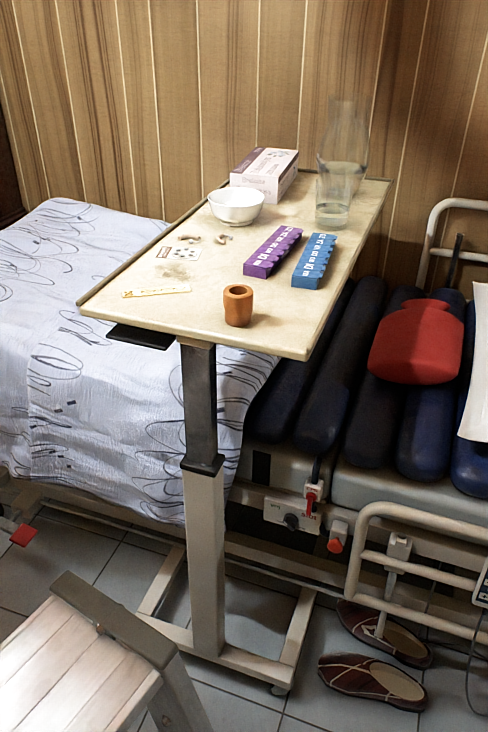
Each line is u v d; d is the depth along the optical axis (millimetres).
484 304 1498
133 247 1731
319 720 1404
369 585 1525
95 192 2077
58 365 1300
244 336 876
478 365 1288
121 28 1747
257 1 1588
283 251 1076
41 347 1318
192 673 1488
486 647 1557
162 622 1495
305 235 1195
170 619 1606
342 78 1616
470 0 1435
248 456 1266
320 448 1203
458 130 1589
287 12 1578
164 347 936
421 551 1228
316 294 988
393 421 1244
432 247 1743
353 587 1296
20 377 1363
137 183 2002
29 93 1961
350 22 1541
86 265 1605
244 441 1277
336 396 1283
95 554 1774
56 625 782
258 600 1655
